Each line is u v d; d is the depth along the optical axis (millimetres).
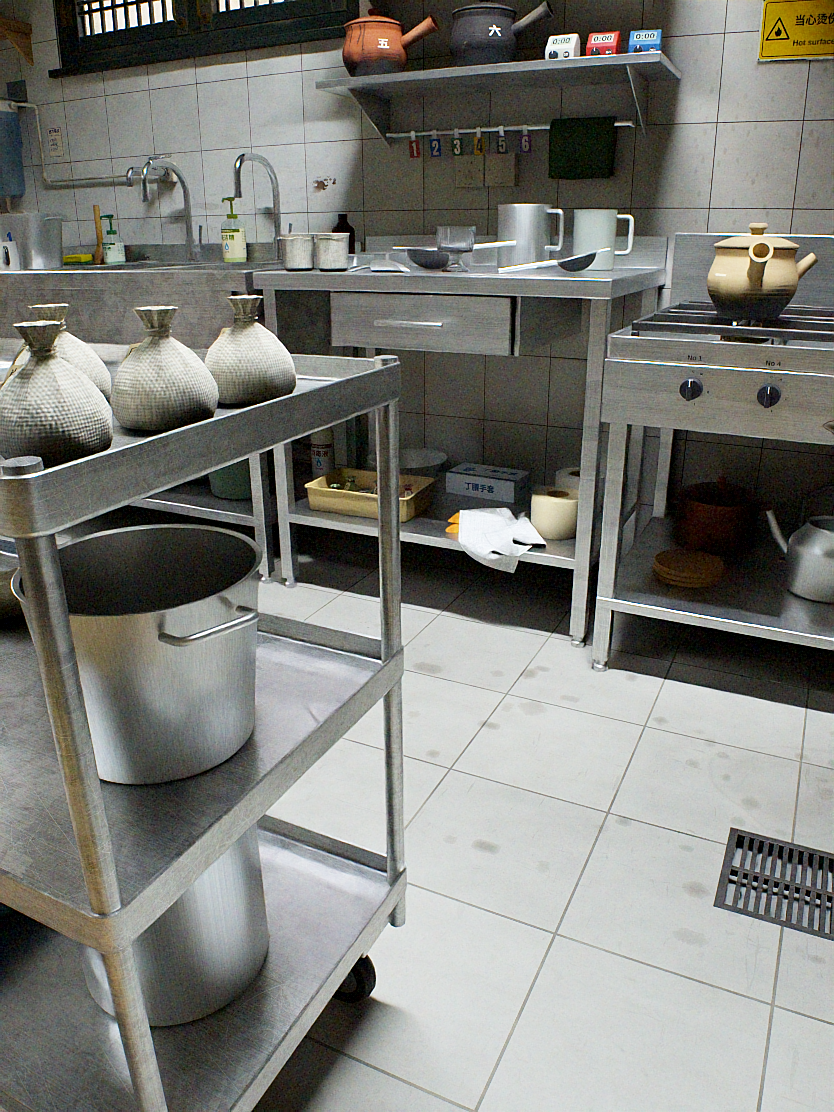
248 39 2413
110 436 558
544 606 2223
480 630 2093
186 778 717
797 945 1151
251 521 2316
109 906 537
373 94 2223
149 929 765
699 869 1299
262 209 2617
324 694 848
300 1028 806
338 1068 986
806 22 1826
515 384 2443
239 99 2524
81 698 488
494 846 1357
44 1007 836
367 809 1447
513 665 1925
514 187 2253
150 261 2782
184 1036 808
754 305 1573
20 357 674
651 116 2044
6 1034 804
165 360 614
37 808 677
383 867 1026
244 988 854
